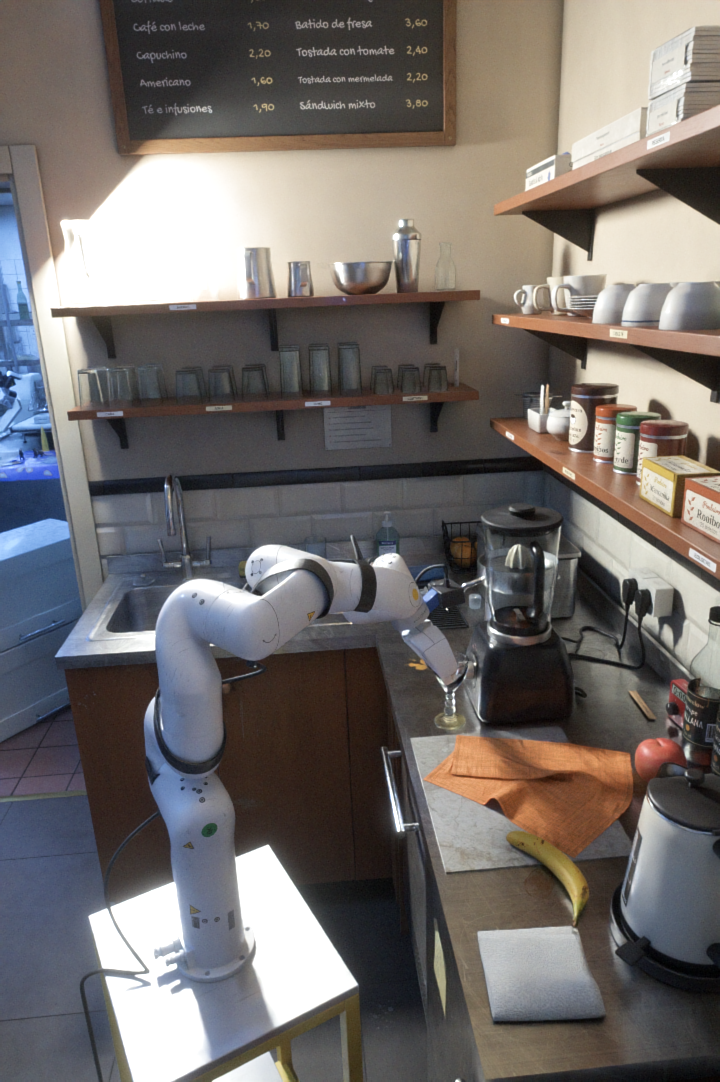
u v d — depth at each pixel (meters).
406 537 2.443
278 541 2.428
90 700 1.923
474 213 2.161
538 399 1.991
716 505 1.052
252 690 1.951
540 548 1.352
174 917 1.246
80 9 1.929
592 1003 0.881
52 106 1.992
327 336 2.237
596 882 1.084
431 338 2.257
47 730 3.201
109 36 1.935
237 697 1.954
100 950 1.188
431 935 1.381
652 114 1.189
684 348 1.045
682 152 1.108
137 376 2.229
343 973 1.131
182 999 1.099
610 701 1.551
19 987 1.996
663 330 1.104
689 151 1.102
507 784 1.297
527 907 1.046
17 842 2.536
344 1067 1.169
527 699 1.466
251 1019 1.064
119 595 2.212
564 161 1.640
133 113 2.002
